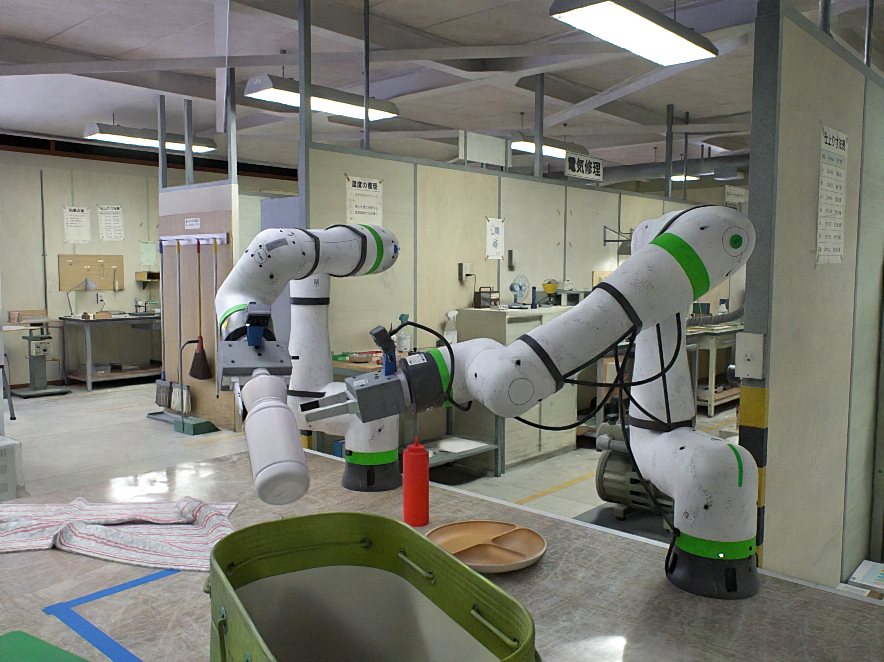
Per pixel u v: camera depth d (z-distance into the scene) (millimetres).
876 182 2823
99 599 1253
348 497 1809
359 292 4616
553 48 4849
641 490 2610
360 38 4834
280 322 4583
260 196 7278
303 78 4229
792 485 2278
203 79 6607
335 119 7729
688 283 1211
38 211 8467
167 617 1190
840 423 2643
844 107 2455
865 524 3010
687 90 7003
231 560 631
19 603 1237
